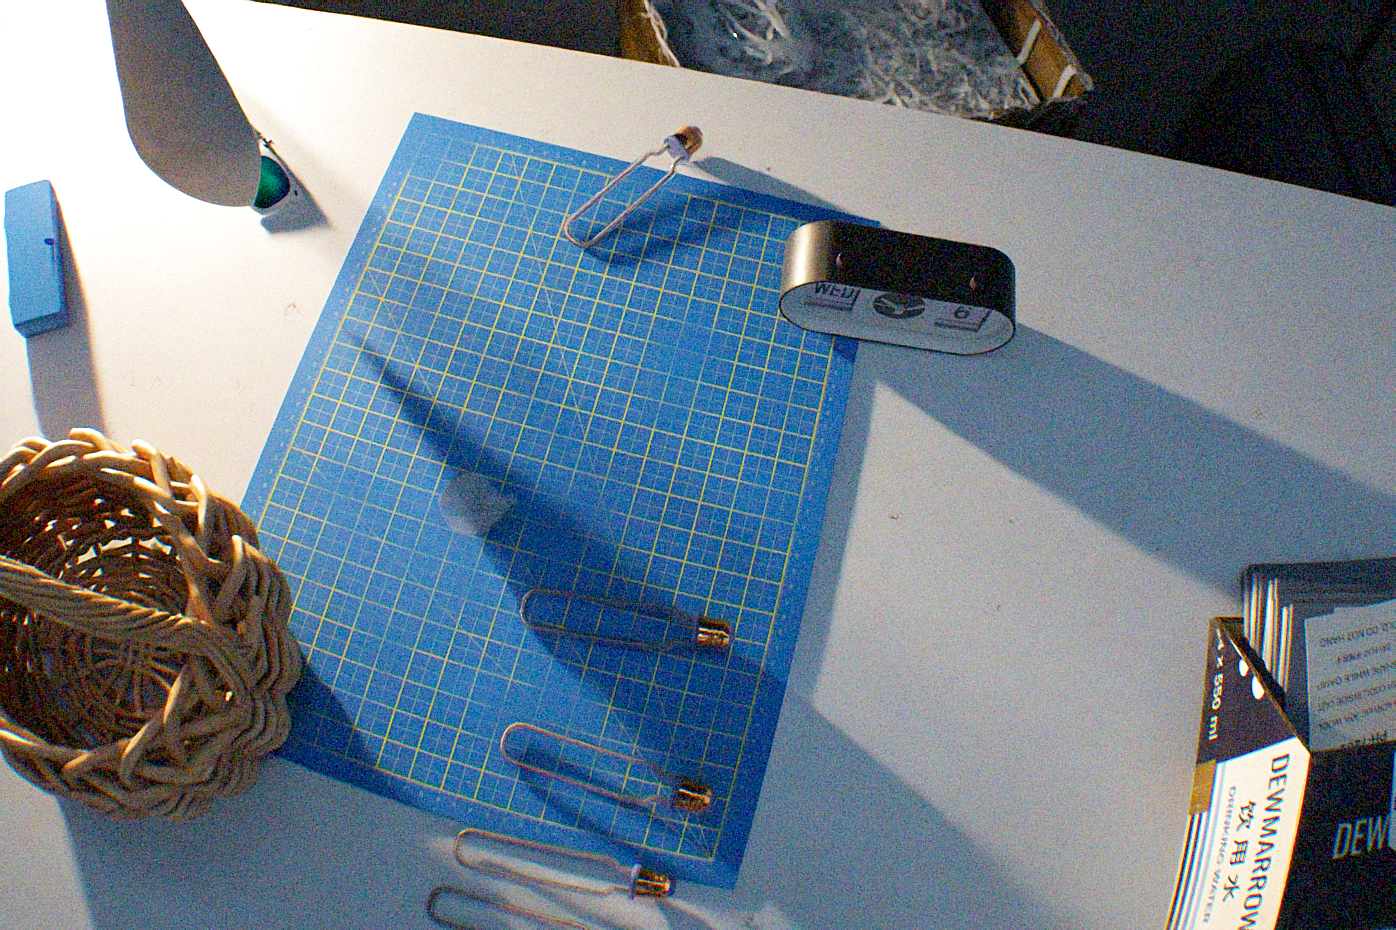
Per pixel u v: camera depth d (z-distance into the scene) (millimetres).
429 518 849
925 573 852
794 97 1114
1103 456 915
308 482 857
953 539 869
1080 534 874
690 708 779
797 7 1513
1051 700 792
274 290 955
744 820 730
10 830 633
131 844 658
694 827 725
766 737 769
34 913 591
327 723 747
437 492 862
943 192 1061
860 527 872
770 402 926
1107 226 1051
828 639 818
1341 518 882
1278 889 527
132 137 849
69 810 662
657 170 1050
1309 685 701
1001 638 822
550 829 717
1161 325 992
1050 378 956
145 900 628
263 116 1060
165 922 620
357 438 882
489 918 672
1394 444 926
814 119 1100
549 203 1022
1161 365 968
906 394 941
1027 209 1056
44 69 1078
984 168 1080
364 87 1088
